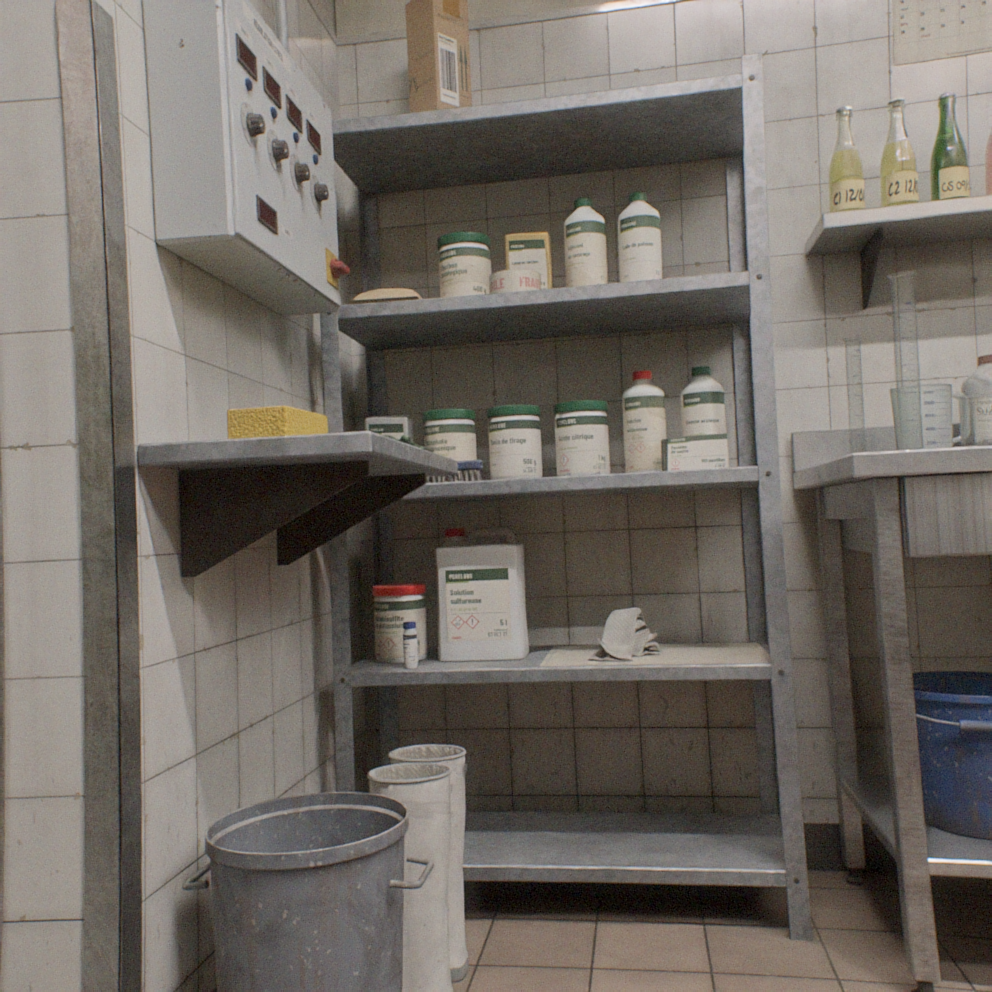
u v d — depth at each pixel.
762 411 1.891
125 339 1.344
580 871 1.918
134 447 1.351
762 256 1.901
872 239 2.119
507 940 1.890
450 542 2.127
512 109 1.989
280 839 1.538
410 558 2.369
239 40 1.489
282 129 1.651
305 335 2.080
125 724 1.298
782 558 1.877
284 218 1.633
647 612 2.278
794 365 2.247
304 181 1.712
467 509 2.351
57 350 1.325
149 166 1.455
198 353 1.572
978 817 1.712
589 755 2.288
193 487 1.468
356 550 2.364
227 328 1.688
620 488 1.942
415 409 2.379
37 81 1.341
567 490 1.948
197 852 1.496
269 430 1.360
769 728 2.220
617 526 2.295
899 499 1.644
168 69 1.454
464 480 2.062
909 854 1.623
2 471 1.331
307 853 1.286
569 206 2.338
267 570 1.806
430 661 2.105
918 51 2.230
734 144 2.201
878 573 1.647
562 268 2.336
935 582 2.187
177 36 1.454
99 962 1.281
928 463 1.600
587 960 1.793
